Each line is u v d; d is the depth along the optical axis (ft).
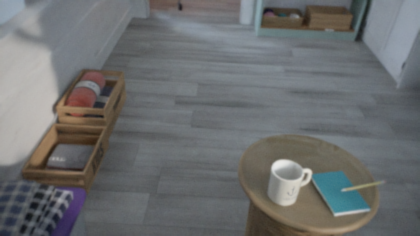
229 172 5.885
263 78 8.640
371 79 8.815
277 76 8.753
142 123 6.901
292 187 3.055
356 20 10.586
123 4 10.622
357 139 6.794
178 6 12.315
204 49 9.880
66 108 6.081
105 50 8.932
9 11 5.056
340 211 3.151
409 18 8.171
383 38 9.256
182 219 5.060
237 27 11.357
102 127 6.037
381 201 5.532
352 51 10.159
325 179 3.469
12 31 4.727
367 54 10.029
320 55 9.857
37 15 5.350
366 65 9.450
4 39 4.554
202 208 5.238
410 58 8.068
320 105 7.733
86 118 6.195
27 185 3.491
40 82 5.756
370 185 3.445
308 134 6.853
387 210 5.391
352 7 10.961
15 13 5.190
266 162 3.703
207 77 8.561
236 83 8.381
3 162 4.860
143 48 9.736
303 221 3.102
